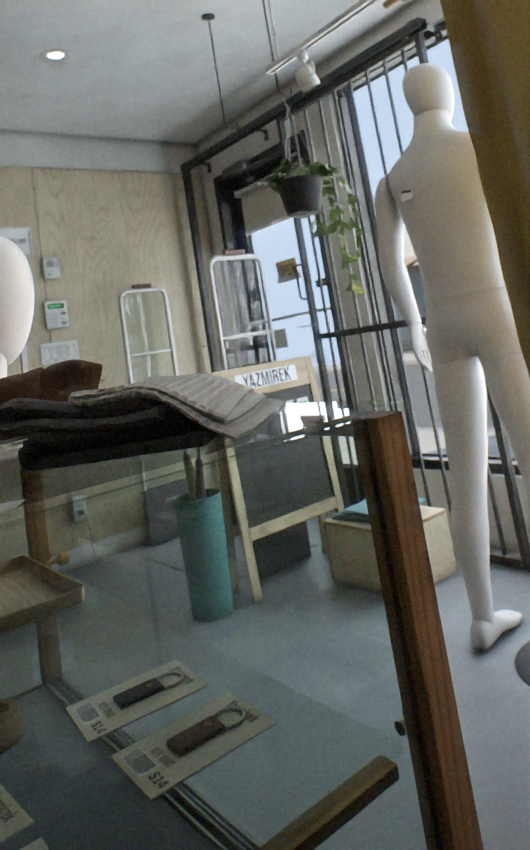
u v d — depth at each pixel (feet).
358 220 9.985
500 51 4.587
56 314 11.777
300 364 9.938
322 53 10.946
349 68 9.912
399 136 9.286
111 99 11.432
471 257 6.236
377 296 10.670
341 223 8.015
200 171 14.548
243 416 1.555
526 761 4.679
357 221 9.986
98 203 12.847
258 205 13.409
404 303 7.227
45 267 11.834
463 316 6.227
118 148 13.419
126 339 12.237
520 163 4.731
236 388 1.833
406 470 1.558
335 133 11.123
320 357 10.729
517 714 5.230
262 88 12.032
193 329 13.545
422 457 9.207
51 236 12.124
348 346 10.283
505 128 4.807
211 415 1.392
